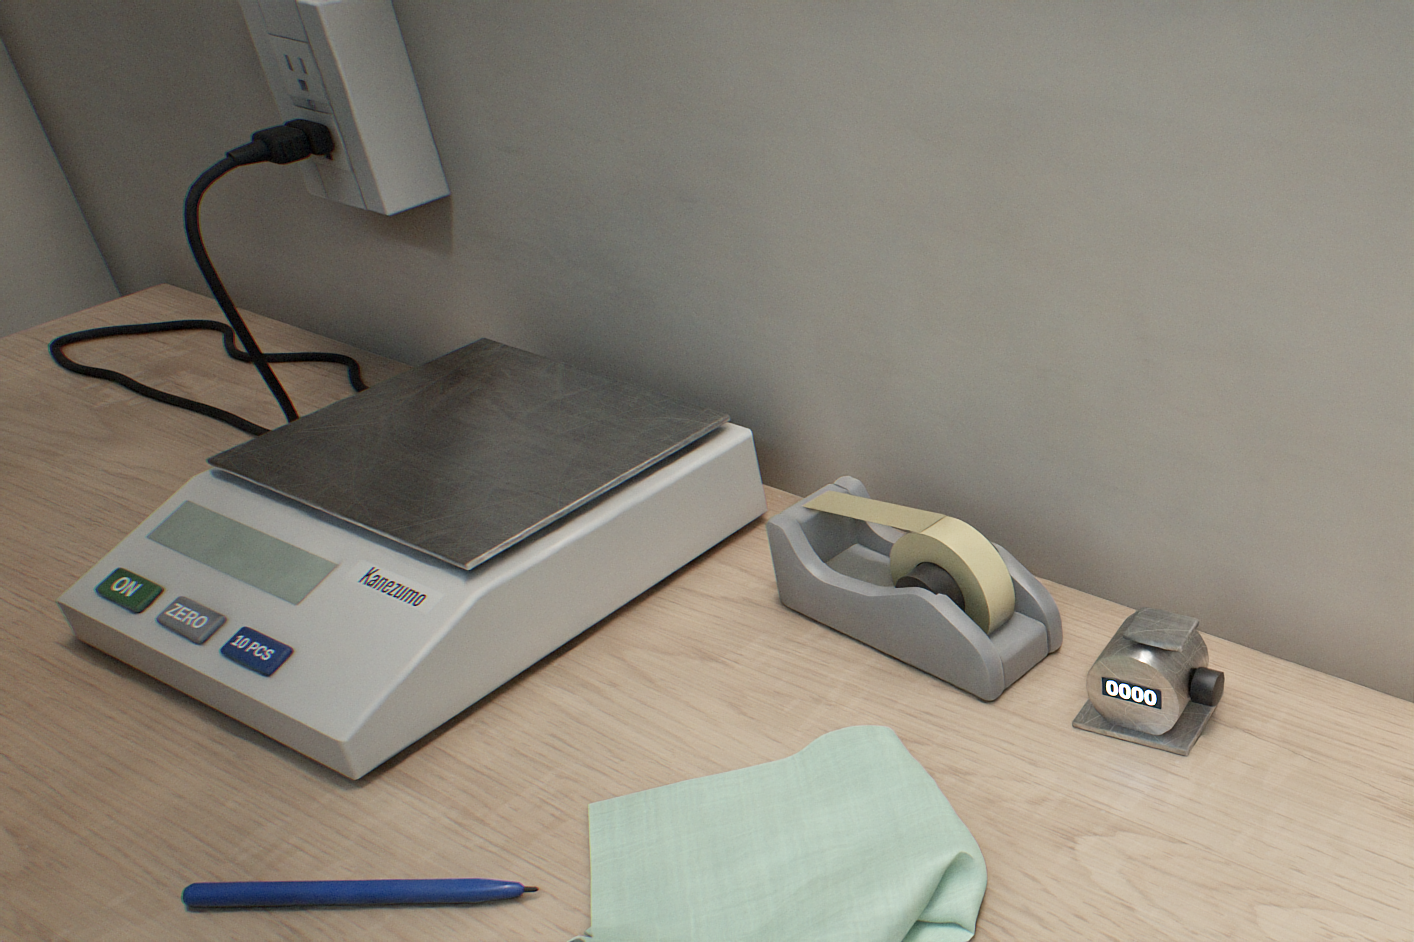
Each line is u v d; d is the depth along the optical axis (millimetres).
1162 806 637
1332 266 598
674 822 616
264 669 645
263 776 642
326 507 700
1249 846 617
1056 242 661
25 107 1042
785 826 607
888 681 706
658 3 703
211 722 671
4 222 1050
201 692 668
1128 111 607
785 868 591
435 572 672
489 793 635
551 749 660
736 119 718
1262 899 592
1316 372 629
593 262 829
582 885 592
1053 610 713
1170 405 678
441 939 567
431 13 786
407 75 816
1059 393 708
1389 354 607
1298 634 714
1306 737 677
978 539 690
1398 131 554
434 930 570
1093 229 647
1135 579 749
